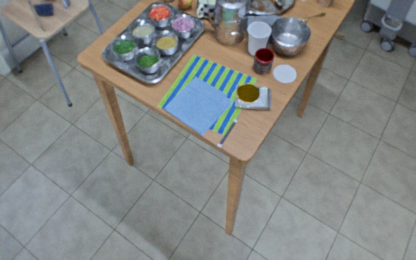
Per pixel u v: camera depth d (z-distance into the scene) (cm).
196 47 135.7
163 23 139.3
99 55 133.4
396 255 167.9
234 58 132.5
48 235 173.8
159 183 188.1
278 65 130.4
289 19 135.1
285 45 127.2
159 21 137.8
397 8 211.9
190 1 144.1
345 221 176.9
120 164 194.4
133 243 171.5
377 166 193.2
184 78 127.2
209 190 185.8
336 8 147.2
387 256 167.7
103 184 188.1
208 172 191.4
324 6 146.8
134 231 174.6
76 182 188.8
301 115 208.3
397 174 190.6
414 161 194.7
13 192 185.9
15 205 182.1
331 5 148.2
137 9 147.4
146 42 135.5
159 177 190.0
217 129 115.3
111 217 178.4
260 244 171.0
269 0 150.0
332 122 208.7
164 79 127.1
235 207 148.0
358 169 192.3
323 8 147.2
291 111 213.1
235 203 143.2
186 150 198.9
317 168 192.6
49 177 190.5
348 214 178.9
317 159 195.6
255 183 187.9
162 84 125.8
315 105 215.5
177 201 182.7
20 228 175.6
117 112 158.3
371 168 192.6
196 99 121.5
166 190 186.0
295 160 195.3
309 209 180.3
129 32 139.4
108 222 177.1
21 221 177.6
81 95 220.3
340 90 221.6
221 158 196.0
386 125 207.5
